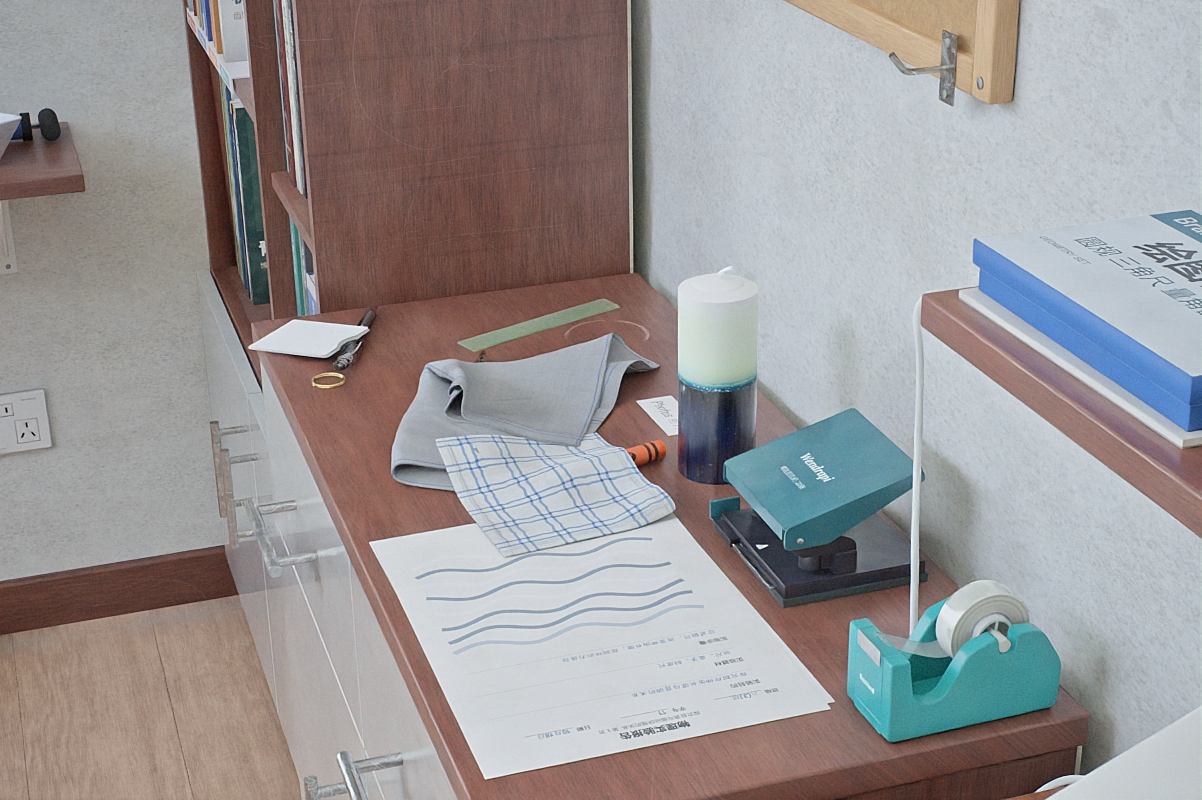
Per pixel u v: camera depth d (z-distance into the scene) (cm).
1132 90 103.4
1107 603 113.4
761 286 158.4
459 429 145.9
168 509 277.5
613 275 182.9
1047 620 120.6
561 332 168.6
